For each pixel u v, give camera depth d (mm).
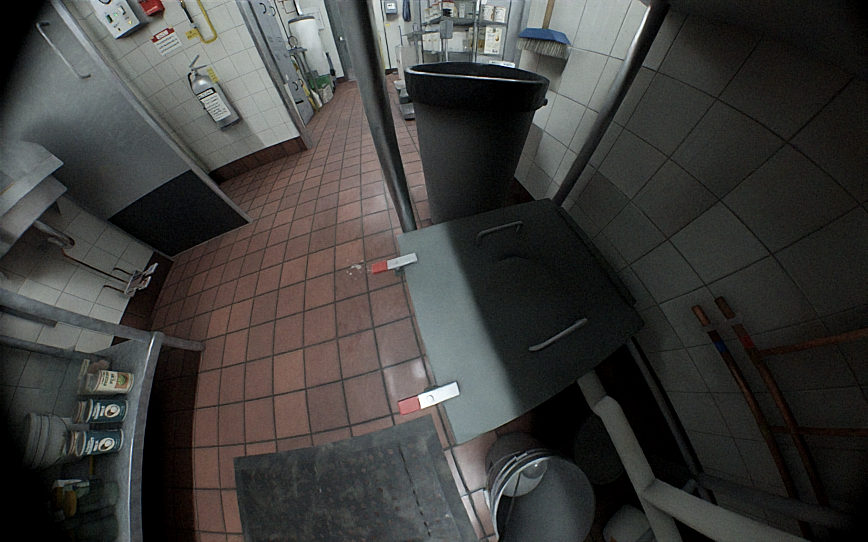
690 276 321
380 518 316
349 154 1362
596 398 293
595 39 329
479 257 412
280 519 262
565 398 533
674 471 273
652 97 285
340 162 1293
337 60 3247
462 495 376
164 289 622
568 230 470
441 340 314
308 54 2279
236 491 271
